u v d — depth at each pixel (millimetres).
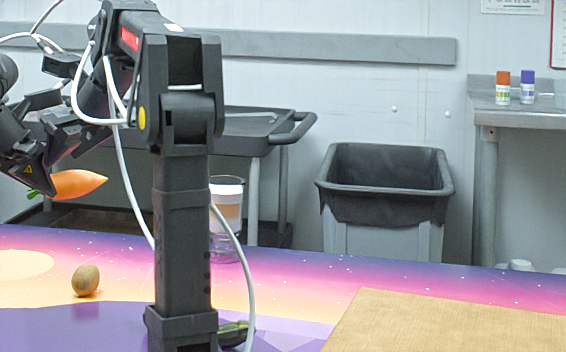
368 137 2517
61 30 2670
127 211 2607
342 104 2529
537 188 2431
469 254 2471
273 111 2500
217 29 2577
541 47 2420
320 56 2520
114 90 1047
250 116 2477
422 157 2439
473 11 2452
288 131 2360
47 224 2502
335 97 2532
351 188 1955
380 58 2487
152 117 915
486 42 2448
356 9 2515
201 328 911
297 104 2554
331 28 2530
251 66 2578
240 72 2584
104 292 1423
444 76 2472
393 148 2455
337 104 2532
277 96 2565
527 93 2222
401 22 2491
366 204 1961
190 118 928
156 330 914
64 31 2668
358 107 2520
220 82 950
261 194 2581
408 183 2444
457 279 1525
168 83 928
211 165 2608
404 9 2489
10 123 1256
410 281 1509
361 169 2466
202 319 912
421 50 2465
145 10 1113
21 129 1270
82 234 1732
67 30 2666
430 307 1381
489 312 1366
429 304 1394
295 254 1640
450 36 2466
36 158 1266
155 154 952
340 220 1979
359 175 2466
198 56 972
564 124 2083
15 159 1251
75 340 1236
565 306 1410
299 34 2530
